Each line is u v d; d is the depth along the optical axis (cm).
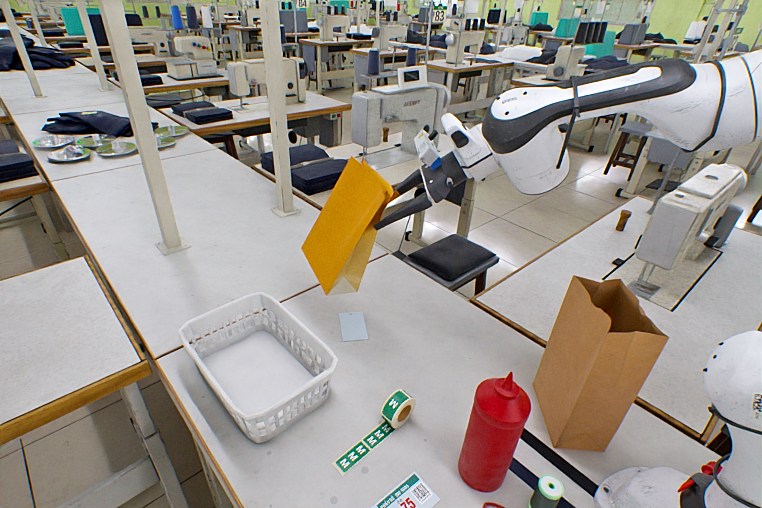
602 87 54.6
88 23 275.1
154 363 91.2
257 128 269.8
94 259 121.9
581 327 69.4
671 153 318.9
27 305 102.4
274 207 151.0
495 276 254.2
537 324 103.8
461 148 72.0
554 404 76.5
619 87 53.3
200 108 248.6
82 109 253.4
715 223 127.7
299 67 274.8
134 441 155.0
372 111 175.2
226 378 85.6
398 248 277.2
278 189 144.7
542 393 82.6
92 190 158.4
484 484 67.1
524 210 333.1
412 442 75.5
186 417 79.6
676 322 106.6
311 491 67.5
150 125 107.2
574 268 125.8
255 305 94.4
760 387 42.6
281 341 93.8
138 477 112.0
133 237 130.9
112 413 164.6
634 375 63.8
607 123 573.2
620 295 71.6
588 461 73.8
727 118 51.3
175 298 106.8
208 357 90.1
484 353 94.8
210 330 88.9
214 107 254.2
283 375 86.8
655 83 51.7
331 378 87.0
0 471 143.8
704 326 105.7
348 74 649.0
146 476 113.7
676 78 51.0
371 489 68.2
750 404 43.4
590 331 67.1
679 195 104.8
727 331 104.5
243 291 110.2
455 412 81.2
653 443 77.4
